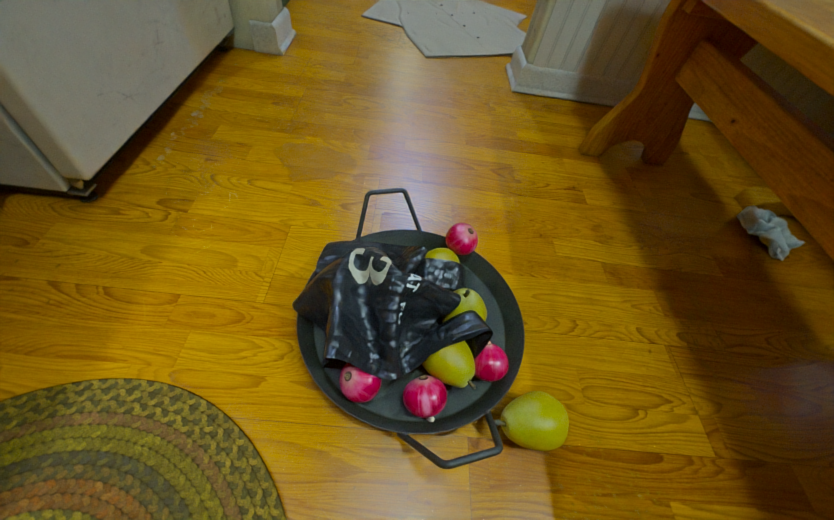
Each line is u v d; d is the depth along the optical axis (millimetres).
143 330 569
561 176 965
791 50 490
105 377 520
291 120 969
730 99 703
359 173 869
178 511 431
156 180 771
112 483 440
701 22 767
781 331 730
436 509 471
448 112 1097
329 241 727
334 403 537
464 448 521
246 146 878
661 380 628
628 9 1040
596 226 858
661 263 808
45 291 588
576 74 1190
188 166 810
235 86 1038
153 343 558
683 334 695
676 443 564
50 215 681
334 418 524
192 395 512
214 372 543
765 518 514
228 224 722
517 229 817
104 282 611
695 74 796
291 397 534
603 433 559
